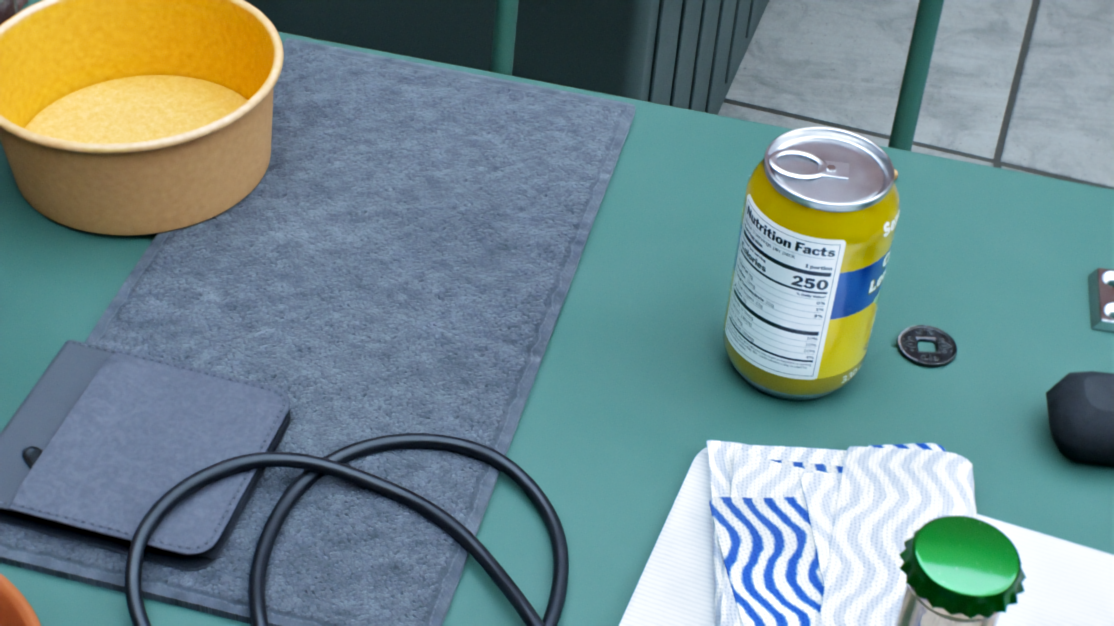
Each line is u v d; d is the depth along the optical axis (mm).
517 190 953
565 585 758
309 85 1012
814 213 781
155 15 983
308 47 1039
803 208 782
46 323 866
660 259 924
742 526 779
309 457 787
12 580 751
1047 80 2362
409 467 804
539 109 1007
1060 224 963
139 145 865
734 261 836
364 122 989
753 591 753
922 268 930
